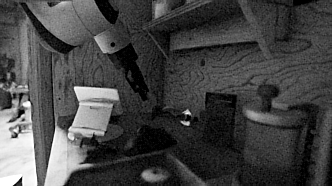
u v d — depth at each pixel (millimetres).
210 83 593
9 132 2913
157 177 196
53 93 706
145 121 614
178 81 772
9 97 4234
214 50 573
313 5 331
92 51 743
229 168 356
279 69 395
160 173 202
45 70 684
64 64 708
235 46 500
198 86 650
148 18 820
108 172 212
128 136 487
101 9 397
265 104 246
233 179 282
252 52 454
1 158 2170
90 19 401
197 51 650
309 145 285
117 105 493
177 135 506
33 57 810
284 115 230
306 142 282
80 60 730
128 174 224
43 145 759
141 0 796
